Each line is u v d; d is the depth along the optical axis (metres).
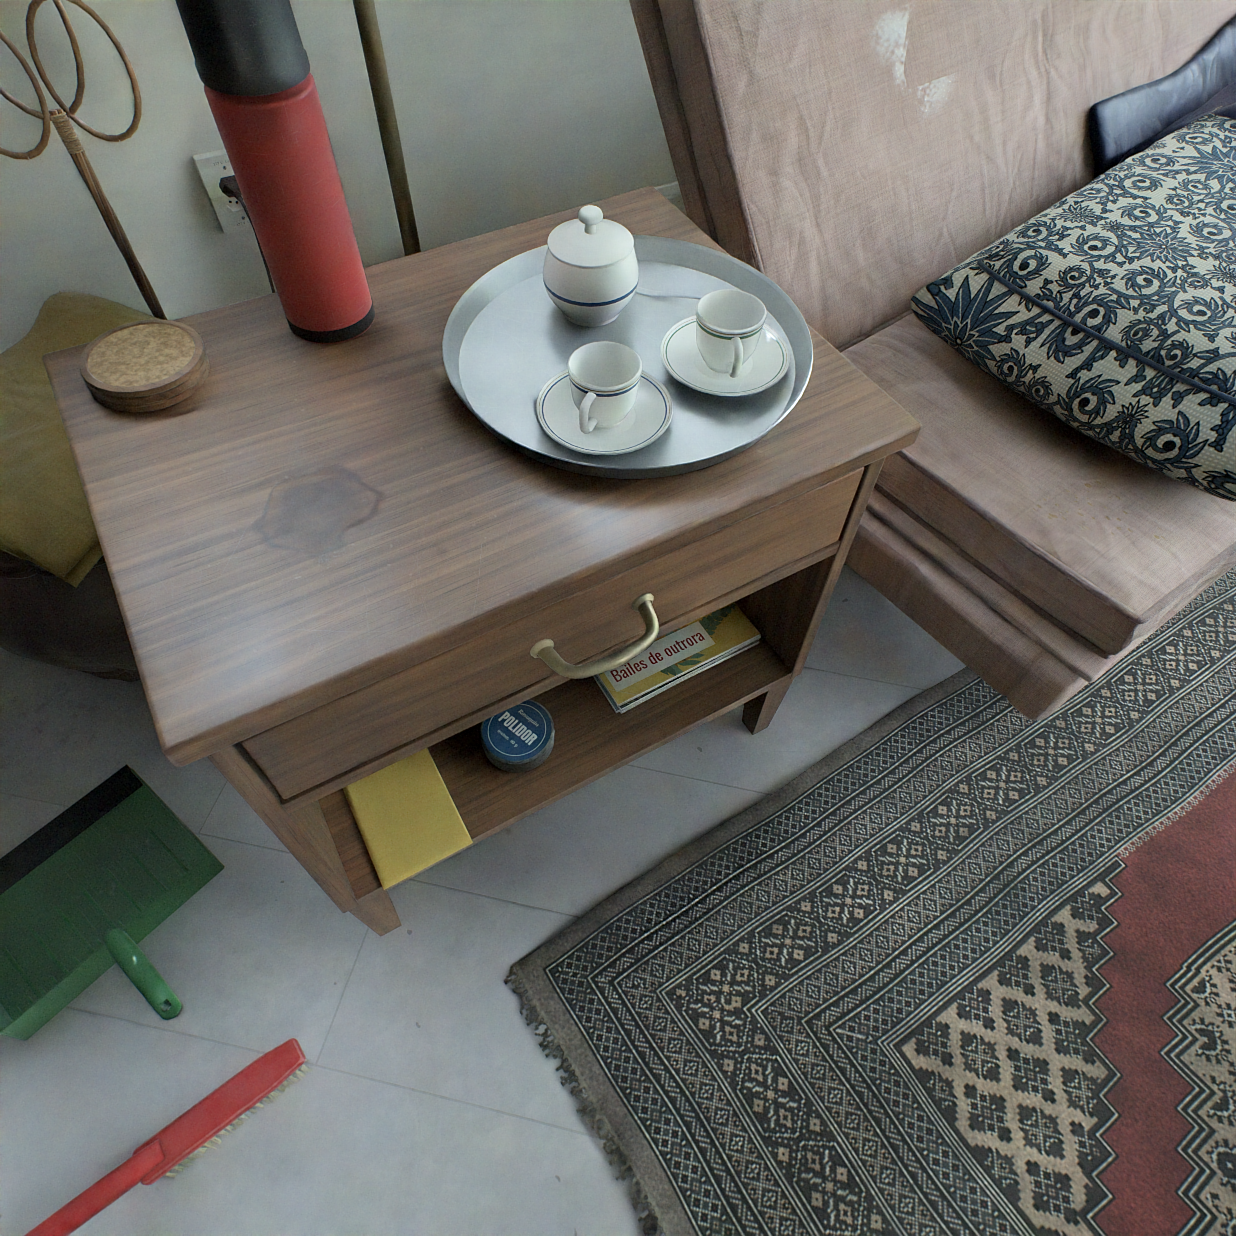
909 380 1.015
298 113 0.602
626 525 0.626
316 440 0.674
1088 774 1.117
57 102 1.150
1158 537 0.869
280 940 0.987
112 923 0.994
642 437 0.659
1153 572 0.849
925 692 1.186
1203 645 1.240
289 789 0.639
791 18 0.932
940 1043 0.929
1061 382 0.890
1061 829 1.073
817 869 1.037
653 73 0.951
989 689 1.191
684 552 0.679
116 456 0.660
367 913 0.905
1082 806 1.091
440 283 0.801
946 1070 0.914
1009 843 1.061
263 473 0.652
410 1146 0.873
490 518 0.628
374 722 0.631
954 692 1.187
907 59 1.021
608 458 0.663
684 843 1.060
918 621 1.005
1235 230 0.917
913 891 1.023
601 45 1.511
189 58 1.233
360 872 0.866
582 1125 0.884
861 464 0.690
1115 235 0.923
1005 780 1.110
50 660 1.099
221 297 1.492
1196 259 0.891
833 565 0.844
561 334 0.754
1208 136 1.042
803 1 0.935
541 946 0.980
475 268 0.816
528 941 0.989
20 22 1.124
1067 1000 0.957
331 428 0.683
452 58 1.403
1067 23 1.140
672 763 1.124
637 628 0.733
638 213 0.877
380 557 0.605
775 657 1.026
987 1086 0.906
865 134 1.025
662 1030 0.931
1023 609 0.915
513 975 0.967
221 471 0.652
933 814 1.081
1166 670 1.214
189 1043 0.926
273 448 0.668
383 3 1.301
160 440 0.671
